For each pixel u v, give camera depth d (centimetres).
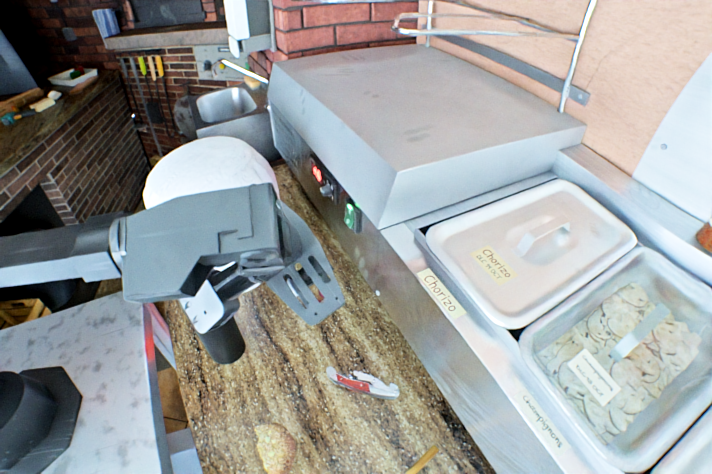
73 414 46.0
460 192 51.3
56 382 49.6
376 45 91.5
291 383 54.9
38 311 141.6
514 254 43.2
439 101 59.6
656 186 48.1
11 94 180.5
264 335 61.4
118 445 44.1
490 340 36.1
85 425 45.7
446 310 39.1
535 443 28.7
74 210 161.5
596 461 25.8
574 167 54.4
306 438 48.5
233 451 46.6
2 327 153.1
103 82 178.1
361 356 58.4
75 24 182.9
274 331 62.0
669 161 45.0
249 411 51.3
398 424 49.8
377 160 46.6
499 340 36.0
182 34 137.9
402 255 45.2
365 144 48.6
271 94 80.2
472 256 43.1
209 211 23.0
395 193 45.3
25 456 41.3
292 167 82.2
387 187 45.4
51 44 205.7
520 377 32.7
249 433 48.8
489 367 33.9
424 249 45.9
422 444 47.4
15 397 40.7
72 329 58.6
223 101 116.8
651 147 47.0
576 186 52.8
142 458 43.1
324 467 45.3
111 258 22.1
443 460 45.4
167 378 143.1
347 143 52.7
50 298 157.2
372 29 87.7
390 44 92.9
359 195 51.3
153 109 197.3
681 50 39.6
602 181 50.0
